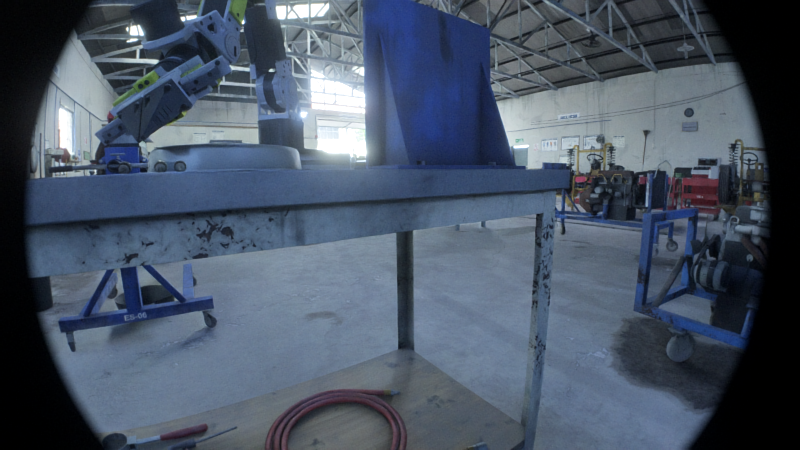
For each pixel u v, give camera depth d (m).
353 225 0.421
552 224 0.687
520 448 0.732
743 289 1.107
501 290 2.326
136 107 0.340
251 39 0.652
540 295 0.688
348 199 0.392
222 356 1.472
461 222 0.531
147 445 0.675
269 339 1.653
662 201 3.220
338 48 13.538
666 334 1.545
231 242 0.341
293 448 0.723
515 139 14.437
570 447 0.913
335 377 1.018
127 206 0.269
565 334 1.644
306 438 0.757
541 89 13.152
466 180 0.501
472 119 0.694
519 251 3.479
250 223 0.350
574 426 1.001
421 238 4.267
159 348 1.506
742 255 1.142
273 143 0.720
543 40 9.959
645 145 9.977
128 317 1.517
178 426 0.761
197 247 0.323
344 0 9.689
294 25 6.760
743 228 1.096
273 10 0.639
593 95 11.371
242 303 2.132
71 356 1.314
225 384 1.260
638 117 10.168
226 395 1.190
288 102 0.710
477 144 0.710
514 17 9.231
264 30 0.643
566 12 6.112
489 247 3.693
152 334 1.646
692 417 0.927
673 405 1.019
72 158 5.914
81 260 0.263
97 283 2.431
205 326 1.778
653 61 9.239
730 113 7.826
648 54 8.993
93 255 0.269
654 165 9.911
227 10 0.495
